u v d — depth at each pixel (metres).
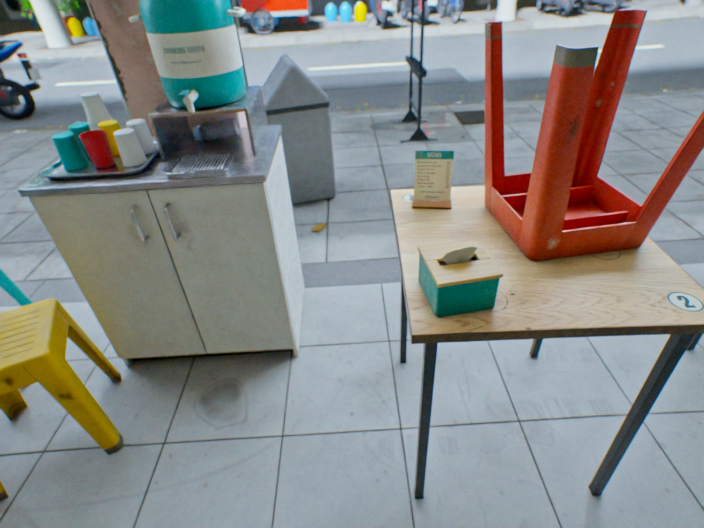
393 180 2.979
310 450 1.374
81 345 1.526
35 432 1.486
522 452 1.330
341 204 2.733
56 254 2.423
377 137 3.697
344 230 2.471
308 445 1.389
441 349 1.695
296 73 2.307
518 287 0.886
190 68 1.200
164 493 1.287
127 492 1.296
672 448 1.319
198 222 1.313
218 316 1.542
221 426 1.463
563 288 0.875
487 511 1.196
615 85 1.034
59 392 1.234
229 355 1.728
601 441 1.346
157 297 1.481
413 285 0.910
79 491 1.308
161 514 1.238
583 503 1.202
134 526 1.219
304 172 2.638
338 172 3.137
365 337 1.771
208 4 1.147
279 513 1.222
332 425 1.445
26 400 1.599
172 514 1.236
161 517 1.232
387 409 1.484
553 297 0.855
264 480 1.302
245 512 1.229
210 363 1.698
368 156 3.358
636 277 0.891
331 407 1.503
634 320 0.791
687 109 3.866
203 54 1.190
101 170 1.304
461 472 1.289
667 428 1.373
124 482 1.322
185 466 1.352
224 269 1.421
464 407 1.473
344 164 3.254
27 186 1.239
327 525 1.189
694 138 0.799
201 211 1.291
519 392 1.511
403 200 1.223
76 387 1.263
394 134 3.737
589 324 0.789
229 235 1.344
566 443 1.347
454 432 1.398
